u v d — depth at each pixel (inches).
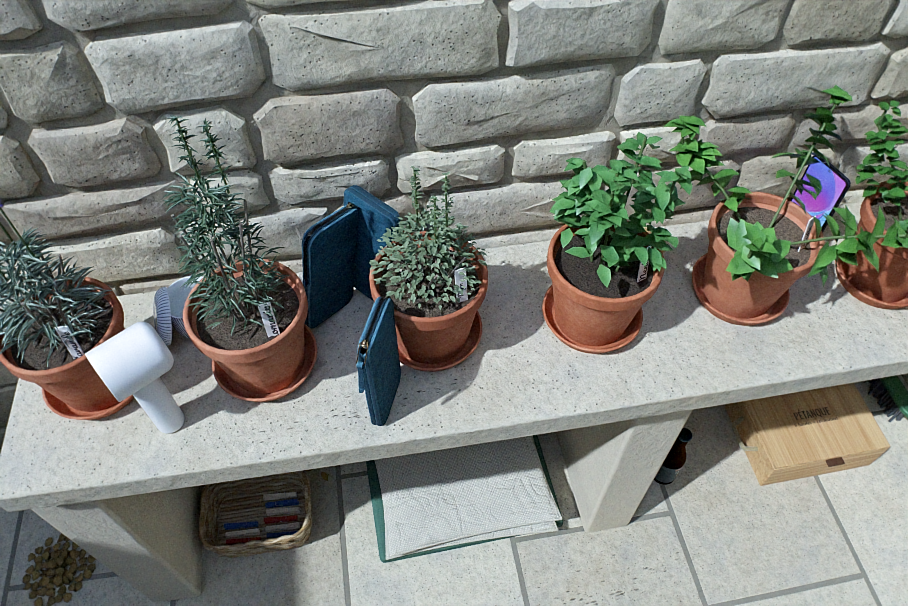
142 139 34.87
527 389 38.59
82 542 42.91
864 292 42.07
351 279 41.06
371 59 33.31
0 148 33.61
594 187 33.01
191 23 30.91
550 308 41.61
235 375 36.15
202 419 37.52
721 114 39.80
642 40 35.14
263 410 37.85
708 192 44.86
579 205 34.25
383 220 36.98
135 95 32.44
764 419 60.11
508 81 35.91
